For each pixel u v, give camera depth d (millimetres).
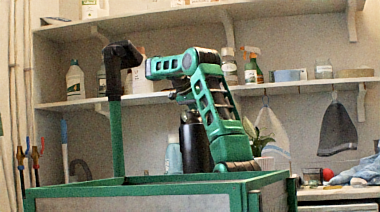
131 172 2543
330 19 2281
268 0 2068
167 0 2205
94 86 2596
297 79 2087
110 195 960
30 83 2282
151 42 2509
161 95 2197
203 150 1839
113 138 1424
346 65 2275
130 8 2530
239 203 868
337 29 2276
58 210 1009
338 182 1788
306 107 2332
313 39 2308
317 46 2305
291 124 2354
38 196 1023
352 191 1644
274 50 2357
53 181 2516
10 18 2172
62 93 2644
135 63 1461
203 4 2131
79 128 2627
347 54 2271
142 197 939
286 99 2354
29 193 1030
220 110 1521
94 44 2588
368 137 2265
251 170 1426
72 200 996
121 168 1425
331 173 1913
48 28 2324
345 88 2209
